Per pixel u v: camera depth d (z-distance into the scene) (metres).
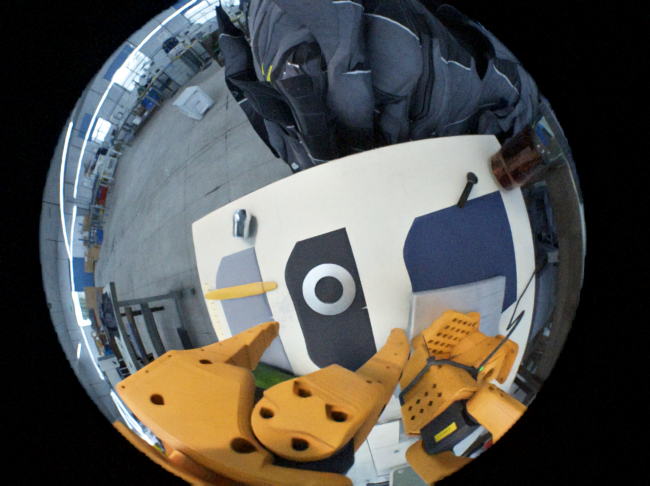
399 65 0.108
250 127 1.141
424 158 0.162
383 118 0.224
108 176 2.483
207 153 1.232
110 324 0.364
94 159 2.499
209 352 0.050
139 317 1.466
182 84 1.831
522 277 0.108
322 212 0.185
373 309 0.165
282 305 0.187
